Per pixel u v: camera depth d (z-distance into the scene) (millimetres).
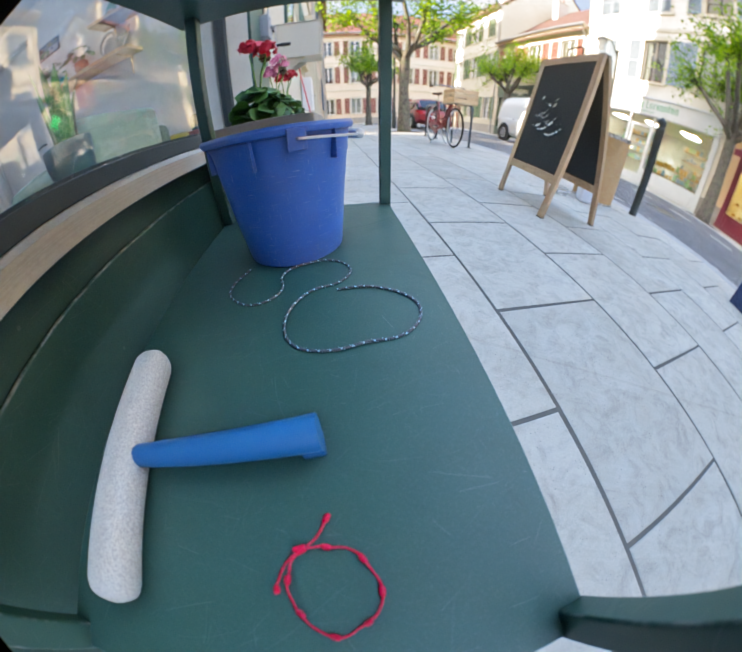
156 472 173
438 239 969
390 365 274
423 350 289
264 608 113
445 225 1078
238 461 172
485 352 566
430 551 151
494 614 112
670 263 1055
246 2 237
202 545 138
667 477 313
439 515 170
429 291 367
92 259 249
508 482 185
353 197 1366
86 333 232
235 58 820
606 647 54
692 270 1045
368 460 203
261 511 166
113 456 139
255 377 259
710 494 252
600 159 1000
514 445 208
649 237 1353
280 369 268
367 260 428
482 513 169
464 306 680
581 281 801
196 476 178
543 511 164
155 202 402
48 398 153
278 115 590
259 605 114
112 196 244
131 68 733
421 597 126
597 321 648
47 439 138
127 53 614
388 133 518
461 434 219
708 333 616
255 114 546
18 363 119
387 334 307
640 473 334
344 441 214
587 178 1169
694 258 1231
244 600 114
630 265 946
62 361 184
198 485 173
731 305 793
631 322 649
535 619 104
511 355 559
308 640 100
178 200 491
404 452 208
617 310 690
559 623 97
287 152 280
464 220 1130
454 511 172
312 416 191
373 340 296
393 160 2362
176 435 203
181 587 109
